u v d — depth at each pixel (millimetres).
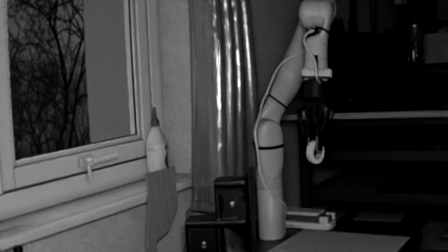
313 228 1998
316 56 1651
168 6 2133
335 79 2252
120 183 1982
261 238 1954
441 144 2344
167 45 2150
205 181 1985
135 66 2081
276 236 1934
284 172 2676
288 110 2714
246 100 2131
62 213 1621
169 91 2163
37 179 1683
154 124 1963
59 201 1747
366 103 2426
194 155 2014
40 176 1693
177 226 2009
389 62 2077
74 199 1802
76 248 1612
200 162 2000
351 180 2614
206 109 1968
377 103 2397
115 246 1749
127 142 2044
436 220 2509
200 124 1996
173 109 2159
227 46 1998
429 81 2040
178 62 2127
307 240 1879
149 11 2117
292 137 2746
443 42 3693
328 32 1668
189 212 2057
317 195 2360
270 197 1924
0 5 1563
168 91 2166
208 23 1944
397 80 2115
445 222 2482
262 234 1948
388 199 2179
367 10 3695
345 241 1820
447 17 5531
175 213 2001
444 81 2005
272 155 1917
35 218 1574
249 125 2138
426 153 2073
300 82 1957
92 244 1667
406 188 2236
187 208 2059
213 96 1945
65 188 1769
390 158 2161
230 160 2022
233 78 2007
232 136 2018
